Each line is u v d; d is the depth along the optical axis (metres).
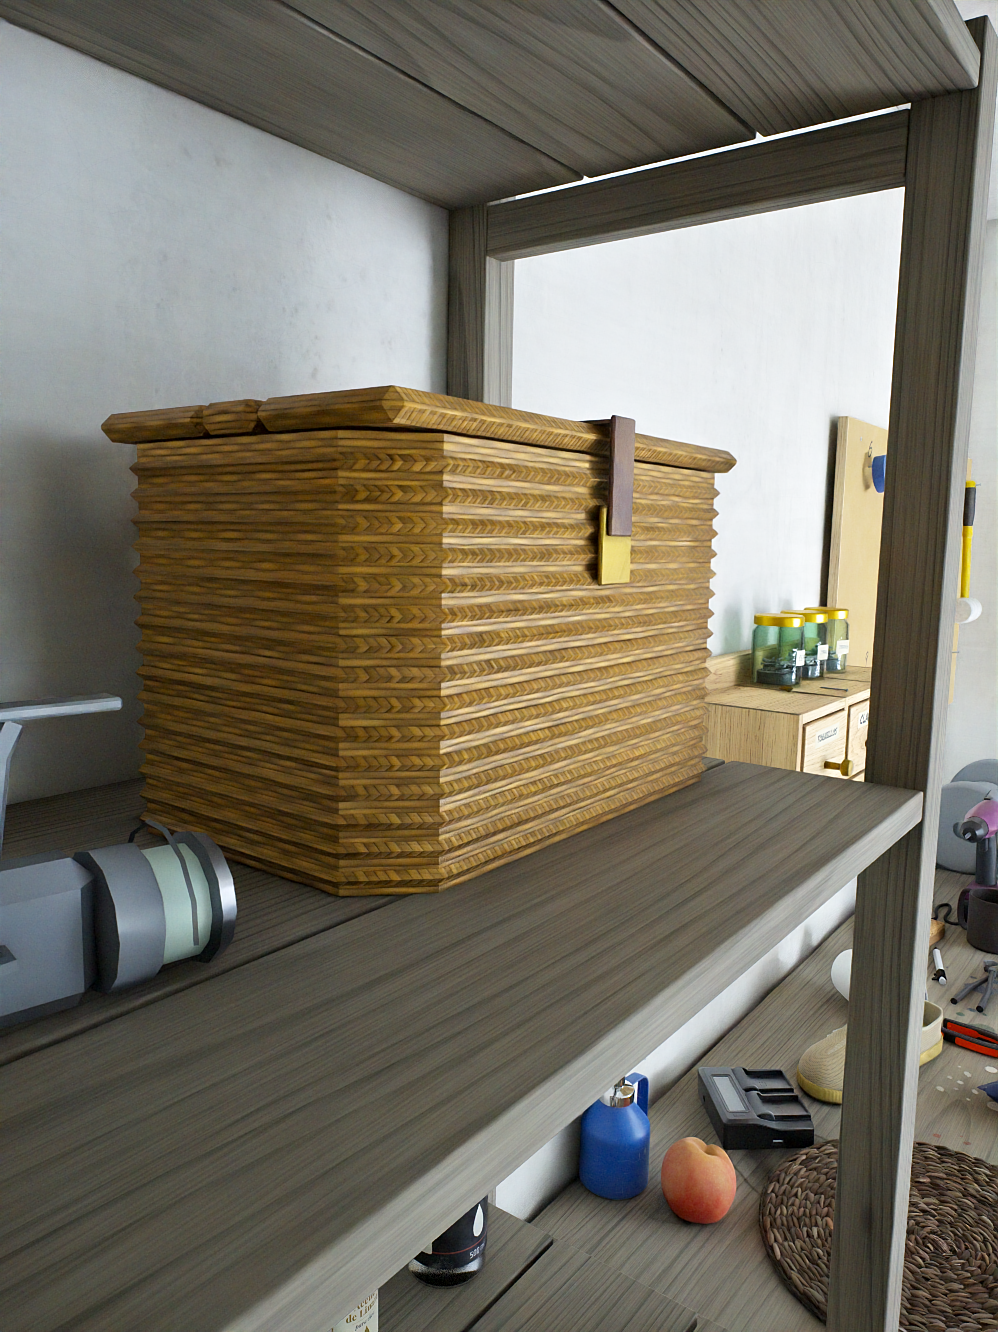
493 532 0.426
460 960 0.355
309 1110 0.261
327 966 0.348
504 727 0.449
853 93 0.569
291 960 0.353
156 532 0.470
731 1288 0.943
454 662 0.415
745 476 1.323
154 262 0.591
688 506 0.576
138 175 0.577
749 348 1.295
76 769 0.581
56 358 0.548
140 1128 0.252
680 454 0.559
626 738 0.537
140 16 0.499
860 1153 0.660
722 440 1.254
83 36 0.521
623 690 0.530
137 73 0.562
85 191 0.552
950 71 0.540
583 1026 0.309
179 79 0.568
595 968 0.351
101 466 0.576
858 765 1.291
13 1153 0.241
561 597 0.477
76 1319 0.191
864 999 0.648
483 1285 0.771
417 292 0.777
